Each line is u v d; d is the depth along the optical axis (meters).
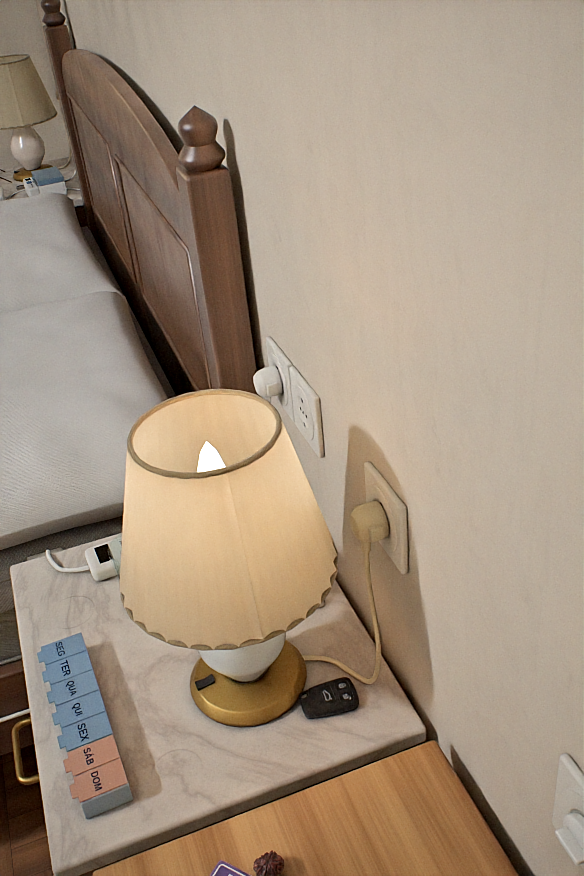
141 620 0.803
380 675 0.939
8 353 1.468
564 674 0.590
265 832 0.779
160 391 1.367
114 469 1.224
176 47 1.160
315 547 0.799
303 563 0.784
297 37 0.740
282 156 0.862
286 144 0.841
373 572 0.948
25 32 2.842
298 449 1.116
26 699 1.318
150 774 0.863
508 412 0.566
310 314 0.914
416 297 0.653
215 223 1.044
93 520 1.237
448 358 0.629
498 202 0.510
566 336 0.480
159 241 1.414
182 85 1.185
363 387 0.818
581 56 0.408
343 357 0.850
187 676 0.962
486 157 0.509
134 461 0.741
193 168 1.015
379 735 0.876
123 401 1.315
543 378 0.515
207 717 0.914
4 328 1.567
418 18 0.540
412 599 0.848
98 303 1.655
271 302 1.049
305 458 1.095
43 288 1.786
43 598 1.087
